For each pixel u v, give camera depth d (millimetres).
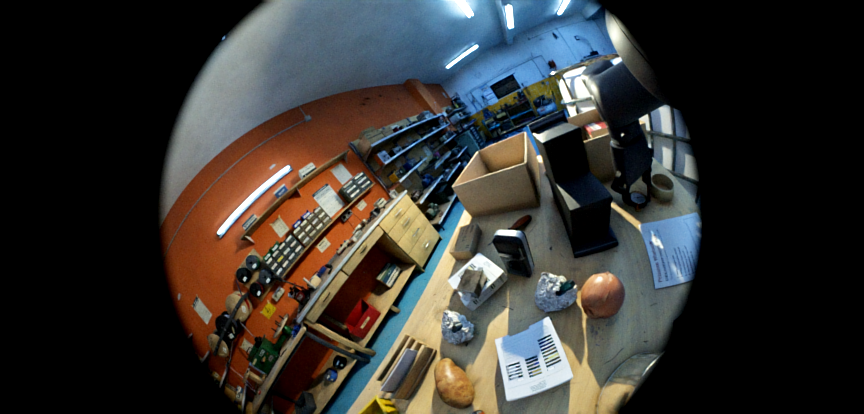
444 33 1607
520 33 2020
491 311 260
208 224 492
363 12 585
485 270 314
